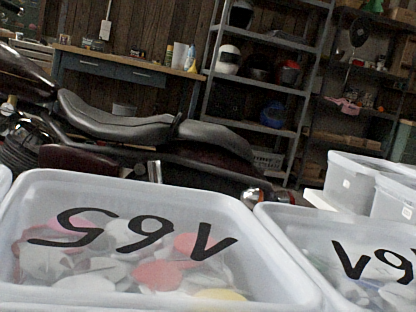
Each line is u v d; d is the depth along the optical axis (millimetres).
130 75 3478
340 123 4643
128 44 3976
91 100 4016
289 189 4188
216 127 1465
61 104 1420
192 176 1471
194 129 1429
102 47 3708
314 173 4320
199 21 4074
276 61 4334
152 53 4045
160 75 3531
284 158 4586
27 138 1463
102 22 3840
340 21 3905
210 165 1426
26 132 1462
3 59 1380
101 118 1455
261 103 4399
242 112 4060
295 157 4615
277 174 4148
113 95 4050
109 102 4056
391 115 4247
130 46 3984
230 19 3890
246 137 4447
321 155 4680
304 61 4400
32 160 1482
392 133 4294
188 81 4099
